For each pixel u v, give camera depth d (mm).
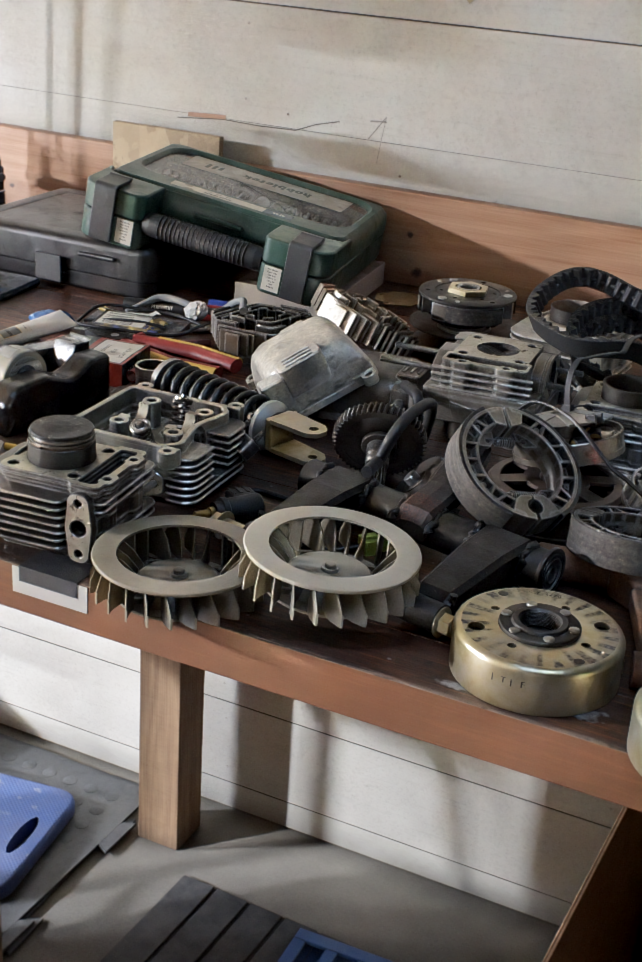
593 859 1941
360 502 1083
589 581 1024
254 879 2065
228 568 999
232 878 2064
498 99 1634
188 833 2135
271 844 2140
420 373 1294
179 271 1654
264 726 2123
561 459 1092
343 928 1982
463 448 1048
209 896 2023
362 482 1090
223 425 1162
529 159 1642
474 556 994
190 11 1770
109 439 1110
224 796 2210
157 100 1834
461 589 964
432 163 1697
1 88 1936
